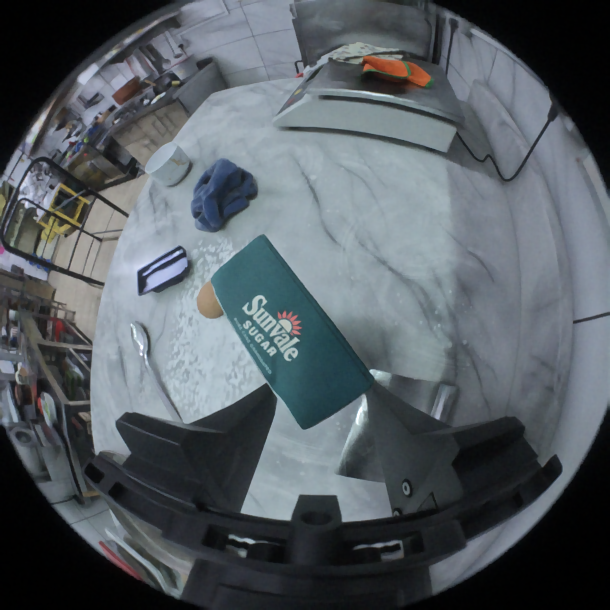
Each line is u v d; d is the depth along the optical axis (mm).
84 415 598
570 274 133
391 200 287
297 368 93
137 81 774
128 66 614
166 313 316
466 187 270
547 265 161
